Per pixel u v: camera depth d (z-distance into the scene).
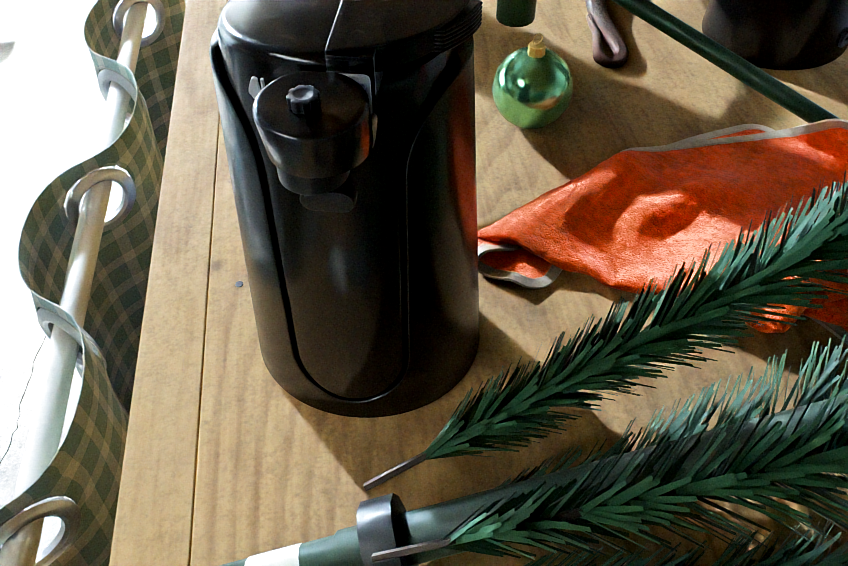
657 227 0.492
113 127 0.674
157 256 0.494
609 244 0.489
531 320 0.454
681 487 0.251
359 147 0.245
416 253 0.331
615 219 0.498
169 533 0.370
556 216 0.492
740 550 0.334
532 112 0.542
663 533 0.367
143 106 0.684
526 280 0.468
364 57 0.251
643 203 0.503
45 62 2.894
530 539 0.255
